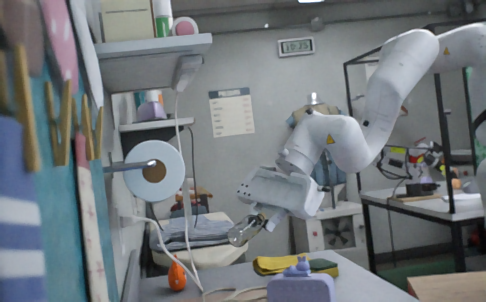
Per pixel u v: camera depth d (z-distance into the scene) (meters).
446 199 3.031
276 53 4.799
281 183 1.105
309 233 4.319
